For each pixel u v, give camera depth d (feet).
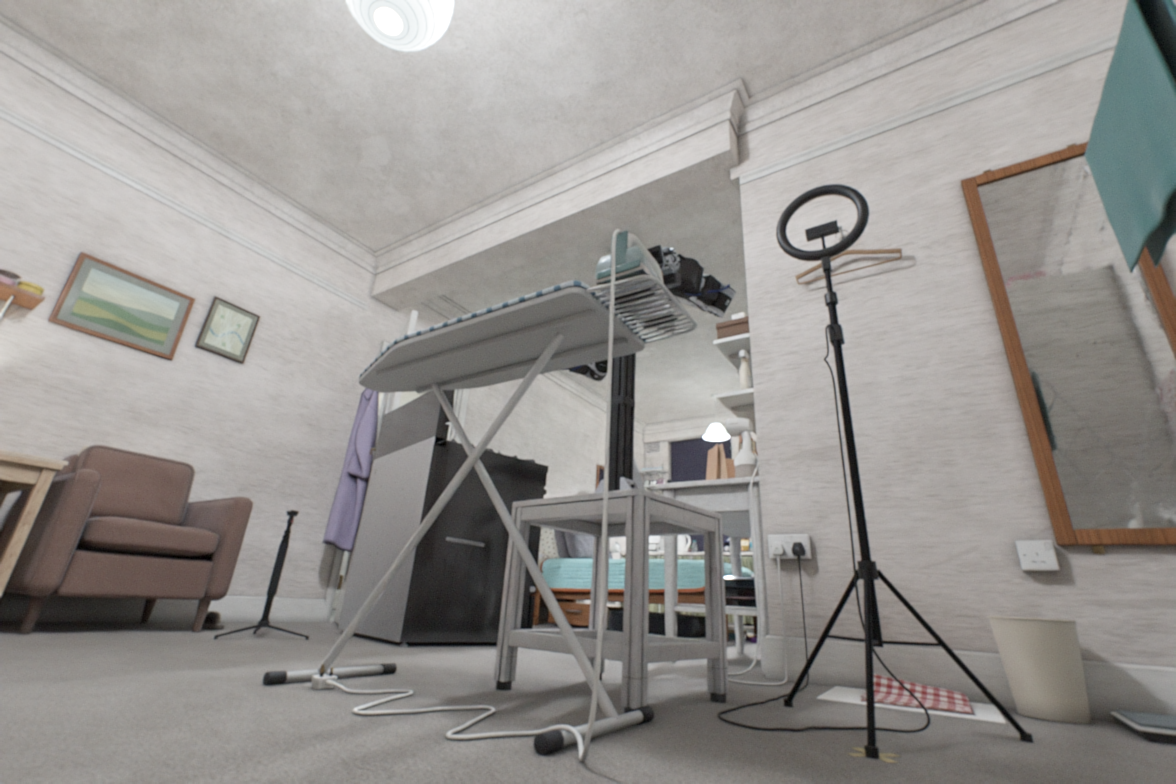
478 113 9.518
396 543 8.124
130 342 9.244
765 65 8.394
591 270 13.837
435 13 5.975
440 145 10.245
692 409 23.124
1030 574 5.199
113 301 9.131
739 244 12.532
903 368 6.476
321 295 12.498
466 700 3.810
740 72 8.525
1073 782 2.637
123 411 9.044
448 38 8.262
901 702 4.600
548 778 2.249
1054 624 4.495
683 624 13.317
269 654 5.667
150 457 8.615
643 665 3.629
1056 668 4.407
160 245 9.895
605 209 10.160
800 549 6.233
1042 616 5.050
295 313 11.891
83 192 9.062
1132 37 3.075
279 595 10.665
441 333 4.353
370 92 9.235
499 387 17.326
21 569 6.383
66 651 5.047
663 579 13.686
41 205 8.582
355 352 13.022
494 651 7.315
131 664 4.523
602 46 8.249
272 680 3.953
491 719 3.267
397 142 10.233
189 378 9.947
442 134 9.996
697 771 2.464
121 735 2.506
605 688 4.701
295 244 12.154
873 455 6.327
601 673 5.179
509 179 10.980
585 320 4.019
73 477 6.634
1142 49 2.995
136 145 9.828
